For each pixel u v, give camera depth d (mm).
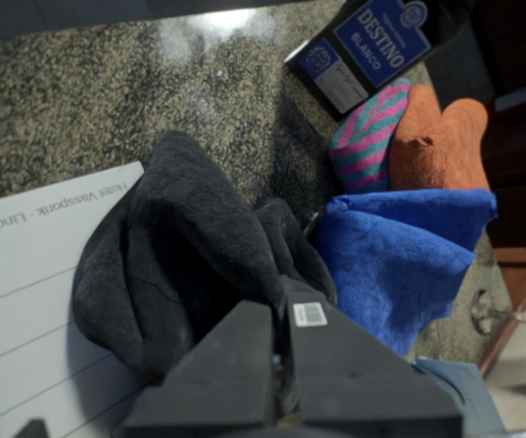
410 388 66
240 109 240
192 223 154
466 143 262
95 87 190
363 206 244
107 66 195
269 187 245
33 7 955
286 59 268
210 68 231
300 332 108
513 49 2252
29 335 158
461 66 2265
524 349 369
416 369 294
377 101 289
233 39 244
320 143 277
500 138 1548
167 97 212
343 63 233
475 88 2336
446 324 342
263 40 258
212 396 72
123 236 178
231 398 71
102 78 193
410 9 184
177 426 65
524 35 2162
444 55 2160
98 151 187
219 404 69
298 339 103
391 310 250
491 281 400
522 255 530
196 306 175
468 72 2308
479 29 2404
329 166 280
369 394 66
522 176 1202
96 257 167
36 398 157
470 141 267
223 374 90
